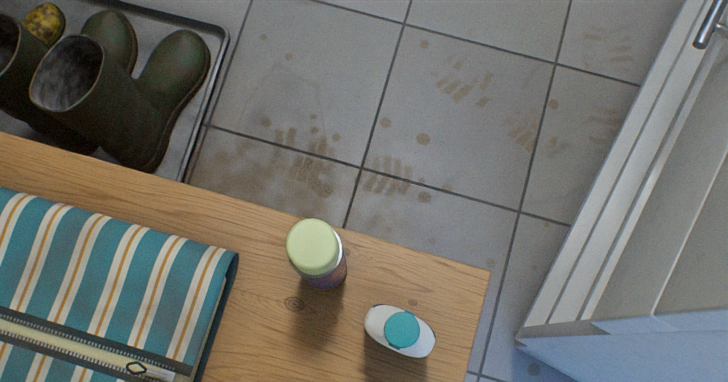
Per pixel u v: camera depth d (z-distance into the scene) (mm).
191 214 834
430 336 680
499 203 1305
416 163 1322
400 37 1378
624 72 1358
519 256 1283
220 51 1341
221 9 1391
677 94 1040
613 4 1389
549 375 1238
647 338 617
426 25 1382
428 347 679
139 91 1173
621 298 627
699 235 526
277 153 1327
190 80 1314
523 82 1355
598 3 1390
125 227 783
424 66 1363
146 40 1376
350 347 800
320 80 1358
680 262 535
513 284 1272
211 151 1328
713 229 506
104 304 757
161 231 830
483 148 1327
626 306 602
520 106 1345
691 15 1236
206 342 801
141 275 760
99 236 771
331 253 628
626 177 1013
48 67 997
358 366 796
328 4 1394
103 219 788
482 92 1351
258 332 804
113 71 1020
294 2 1393
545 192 1308
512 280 1274
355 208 1304
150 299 757
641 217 700
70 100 1079
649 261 606
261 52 1371
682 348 582
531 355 1239
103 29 1319
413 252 823
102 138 1085
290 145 1330
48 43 1359
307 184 1314
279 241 827
